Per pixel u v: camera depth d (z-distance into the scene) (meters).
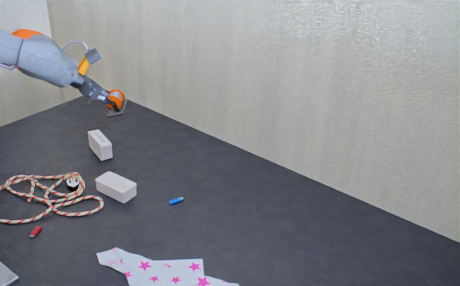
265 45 2.054
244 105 2.245
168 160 2.071
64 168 1.995
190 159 2.083
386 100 1.826
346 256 1.622
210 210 1.800
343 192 2.098
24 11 2.755
